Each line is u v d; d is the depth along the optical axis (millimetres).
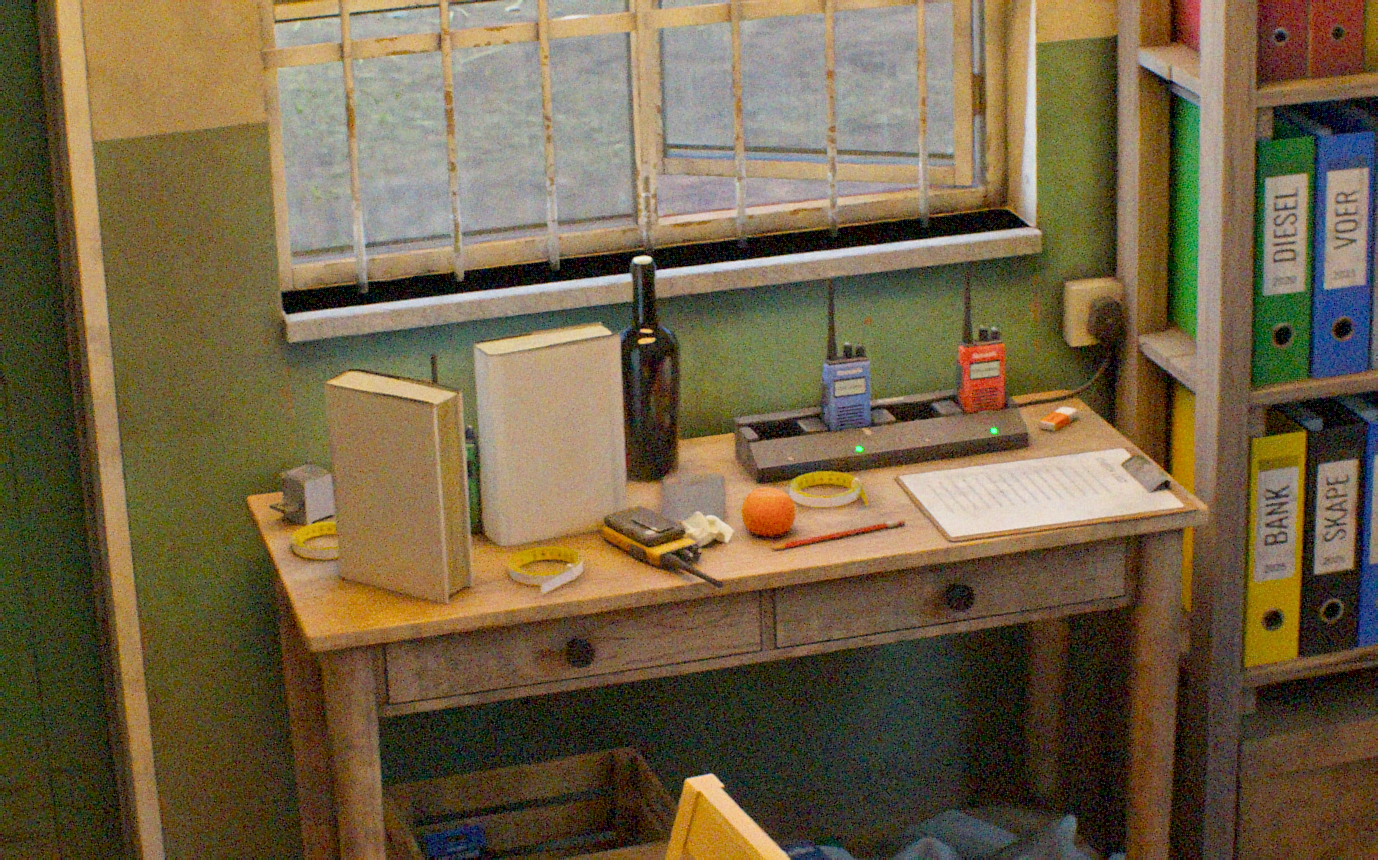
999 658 4459
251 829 4240
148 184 3922
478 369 3812
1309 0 3922
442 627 3669
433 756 4276
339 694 3688
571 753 4330
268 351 4033
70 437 4187
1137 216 4203
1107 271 4309
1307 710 4310
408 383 3701
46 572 4238
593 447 3856
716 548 3829
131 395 4003
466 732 4278
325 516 3970
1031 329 4307
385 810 4102
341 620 3667
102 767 4350
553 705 4299
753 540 3848
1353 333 4066
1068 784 4557
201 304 3990
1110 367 4358
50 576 4241
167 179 3926
